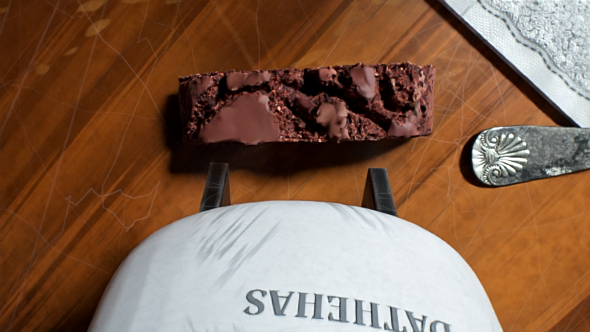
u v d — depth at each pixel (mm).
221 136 139
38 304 183
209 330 58
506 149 158
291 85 142
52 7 168
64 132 173
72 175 175
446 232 166
